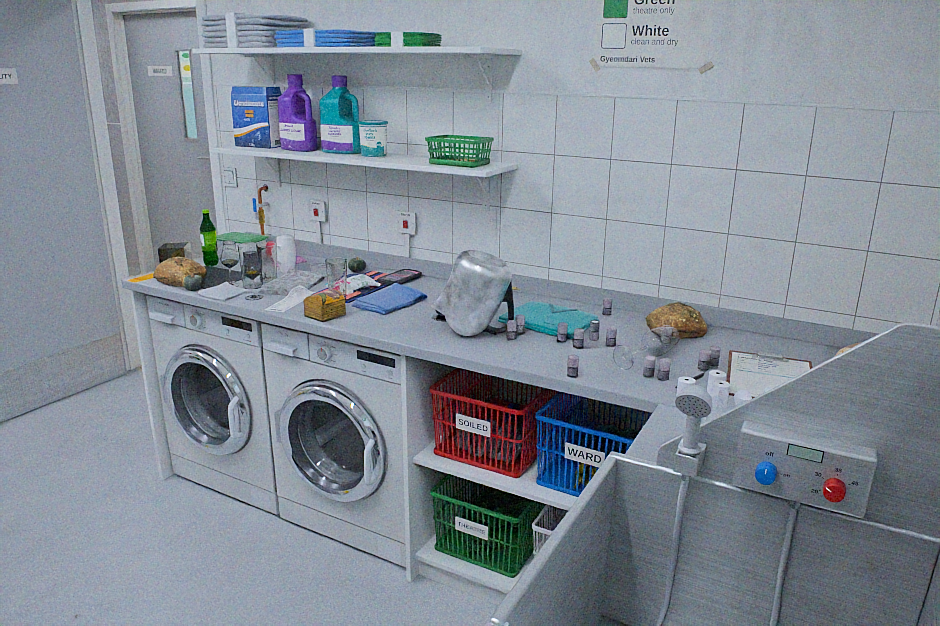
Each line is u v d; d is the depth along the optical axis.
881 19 1.856
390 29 2.573
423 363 2.250
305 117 2.721
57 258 3.528
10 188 3.267
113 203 3.792
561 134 2.375
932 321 2.001
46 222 3.446
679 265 2.311
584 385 1.847
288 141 2.744
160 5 4.844
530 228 2.530
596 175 2.358
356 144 2.657
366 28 2.619
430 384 2.313
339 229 2.950
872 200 1.988
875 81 1.905
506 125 2.460
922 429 1.178
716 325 2.286
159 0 4.836
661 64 2.158
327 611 2.289
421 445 2.329
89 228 3.648
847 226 2.039
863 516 1.224
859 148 1.966
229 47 2.591
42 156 3.369
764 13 1.986
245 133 2.846
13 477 2.977
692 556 1.451
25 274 3.402
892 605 1.279
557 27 2.281
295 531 2.683
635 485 1.468
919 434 1.183
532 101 2.389
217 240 2.910
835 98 1.963
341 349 2.313
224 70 3.010
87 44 3.491
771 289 2.193
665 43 2.135
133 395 3.750
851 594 1.311
